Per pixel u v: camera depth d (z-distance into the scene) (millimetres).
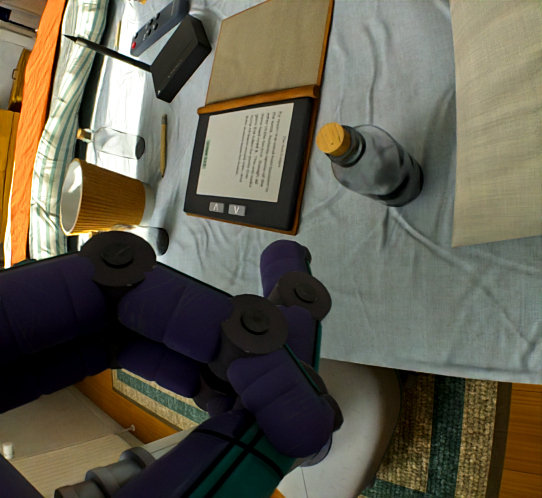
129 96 545
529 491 524
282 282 65
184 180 406
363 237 243
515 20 98
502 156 116
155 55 489
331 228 262
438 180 206
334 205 261
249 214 308
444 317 201
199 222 381
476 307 188
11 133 1923
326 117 267
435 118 207
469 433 624
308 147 274
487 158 122
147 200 445
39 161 611
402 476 714
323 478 578
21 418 1747
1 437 1474
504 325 176
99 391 2023
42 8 4282
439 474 655
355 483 536
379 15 233
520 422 560
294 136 275
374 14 236
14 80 2052
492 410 598
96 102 670
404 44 220
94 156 648
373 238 238
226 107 338
